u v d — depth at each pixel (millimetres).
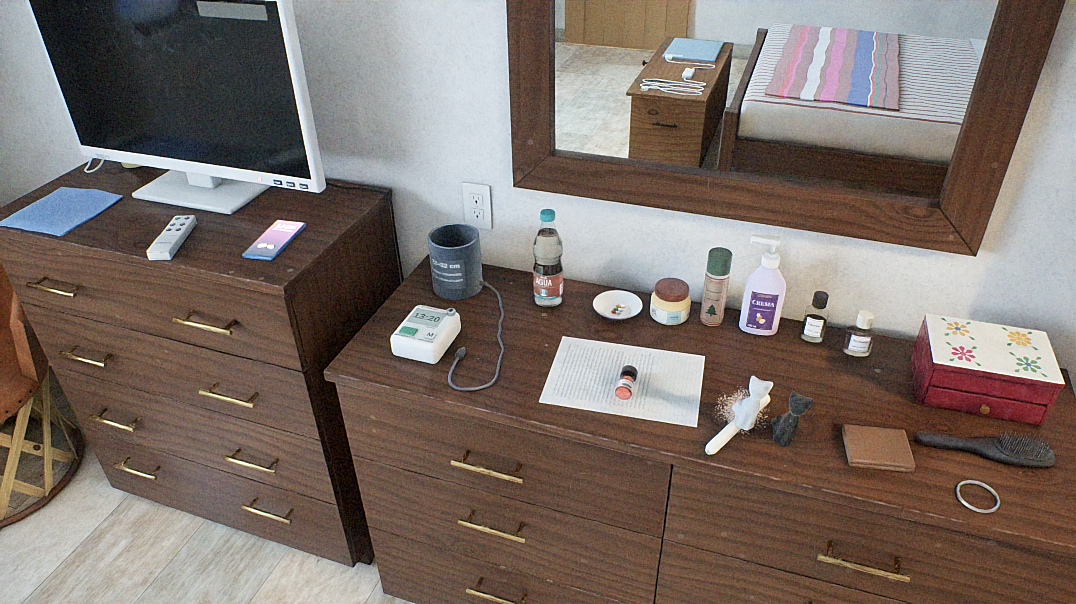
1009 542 1188
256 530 2117
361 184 1890
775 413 1410
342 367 1542
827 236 1551
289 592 2068
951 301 1535
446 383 1497
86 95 1782
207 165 1773
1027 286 1464
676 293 1605
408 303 1724
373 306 1888
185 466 2056
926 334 1435
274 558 2160
